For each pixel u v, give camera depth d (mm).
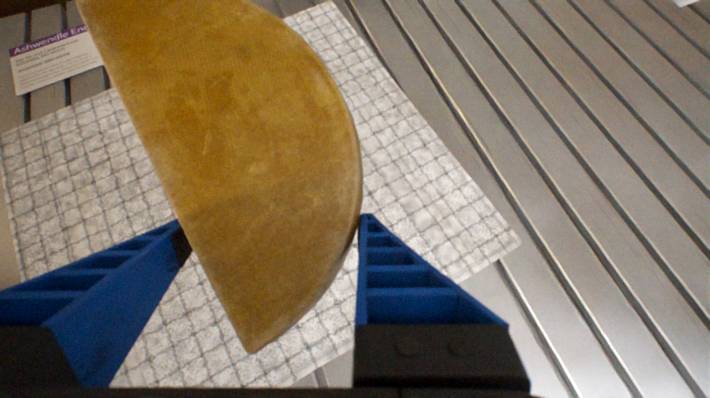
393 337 71
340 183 122
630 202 371
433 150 398
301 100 125
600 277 339
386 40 479
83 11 128
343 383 305
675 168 387
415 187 379
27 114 446
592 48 465
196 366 309
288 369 307
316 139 124
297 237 119
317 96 125
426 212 367
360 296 84
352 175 123
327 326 321
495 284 338
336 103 126
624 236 356
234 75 125
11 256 360
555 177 386
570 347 314
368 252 105
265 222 119
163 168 120
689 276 338
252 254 118
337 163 123
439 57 464
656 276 338
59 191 386
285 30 129
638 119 424
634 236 356
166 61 126
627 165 390
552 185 387
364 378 64
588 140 405
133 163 399
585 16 496
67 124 424
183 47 126
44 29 502
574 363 308
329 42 474
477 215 364
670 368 305
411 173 387
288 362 309
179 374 307
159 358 313
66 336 81
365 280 90
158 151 121
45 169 398
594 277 339
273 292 117
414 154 397
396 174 386
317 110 125
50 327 77
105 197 382
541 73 449
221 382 304
